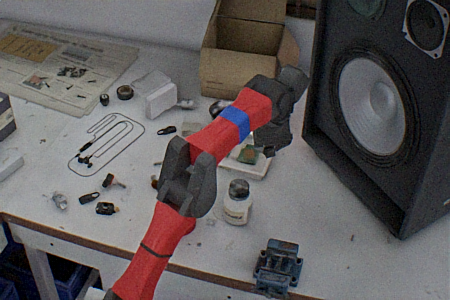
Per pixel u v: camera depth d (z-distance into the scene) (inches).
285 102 43.72
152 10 77.50
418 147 43.83
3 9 87.78
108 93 71.33
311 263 48.53
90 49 79.43
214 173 38.83
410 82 43.17
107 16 80.88
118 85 72.57
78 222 54.51
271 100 42.44
